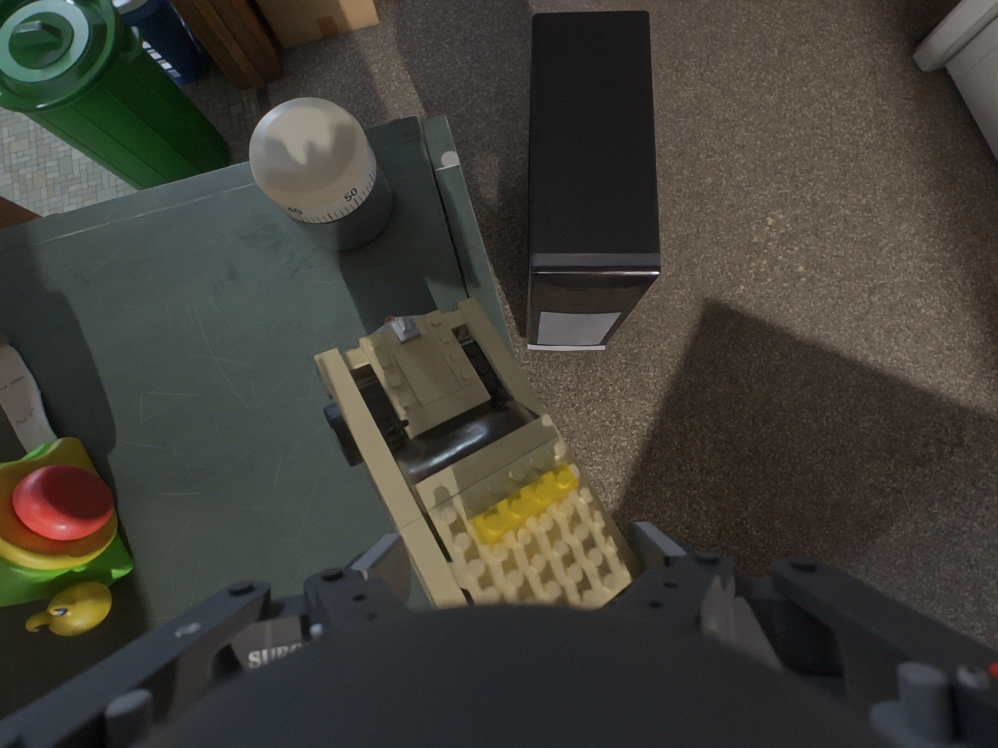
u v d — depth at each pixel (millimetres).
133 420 264
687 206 1183
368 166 235
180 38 1199
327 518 249
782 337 1110
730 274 1145
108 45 875
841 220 1158
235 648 94
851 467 1049
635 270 656
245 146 1272
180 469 258
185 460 258
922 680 57
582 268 658
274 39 1323
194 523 252
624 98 705
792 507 1039
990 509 1021
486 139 1243
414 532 136
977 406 1062
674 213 1181
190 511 253
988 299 1106
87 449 262
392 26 1323
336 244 267
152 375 268
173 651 75
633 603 72
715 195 1185
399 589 135
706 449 1070
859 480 1043
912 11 1259
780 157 1197
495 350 167
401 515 136
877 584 1003
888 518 1026
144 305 277
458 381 159
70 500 218
